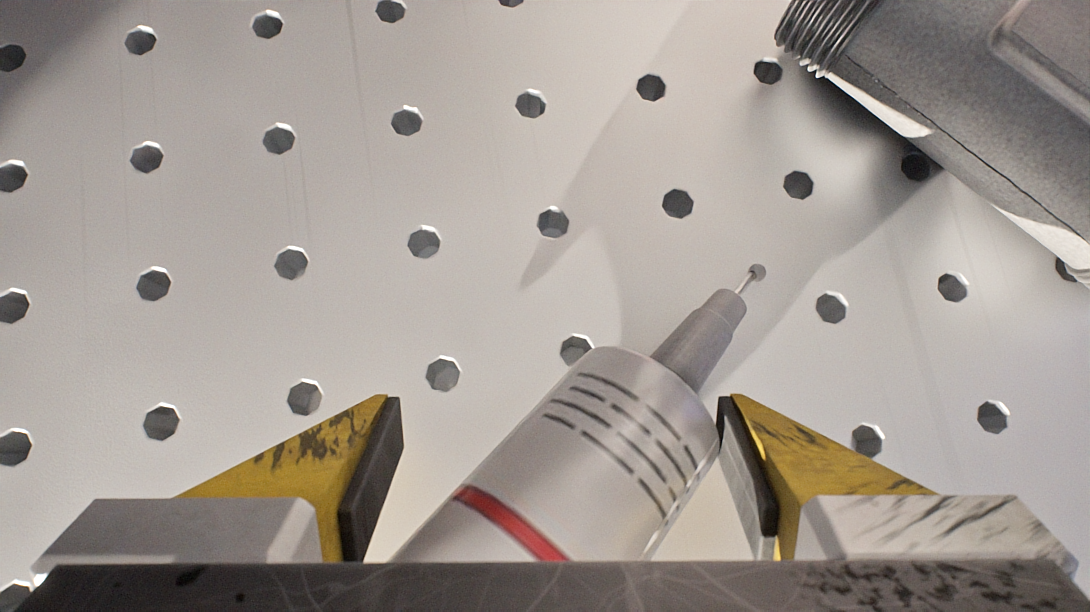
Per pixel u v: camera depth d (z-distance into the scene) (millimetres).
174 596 59
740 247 145
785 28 138
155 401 133
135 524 76
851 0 127
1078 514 136
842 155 151
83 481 129
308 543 79
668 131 151
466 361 137
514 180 146
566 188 146
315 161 145
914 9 124
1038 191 127
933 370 141
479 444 134
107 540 74
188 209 141
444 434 134
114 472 130
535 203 145
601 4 157
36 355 134
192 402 133
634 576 61
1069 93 118
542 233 157
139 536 75
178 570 62
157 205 141
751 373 140
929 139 135
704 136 151
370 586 60
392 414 115
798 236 147
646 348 140
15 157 142
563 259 143
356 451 102
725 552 132
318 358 136
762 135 151
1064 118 120
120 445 131
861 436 146
